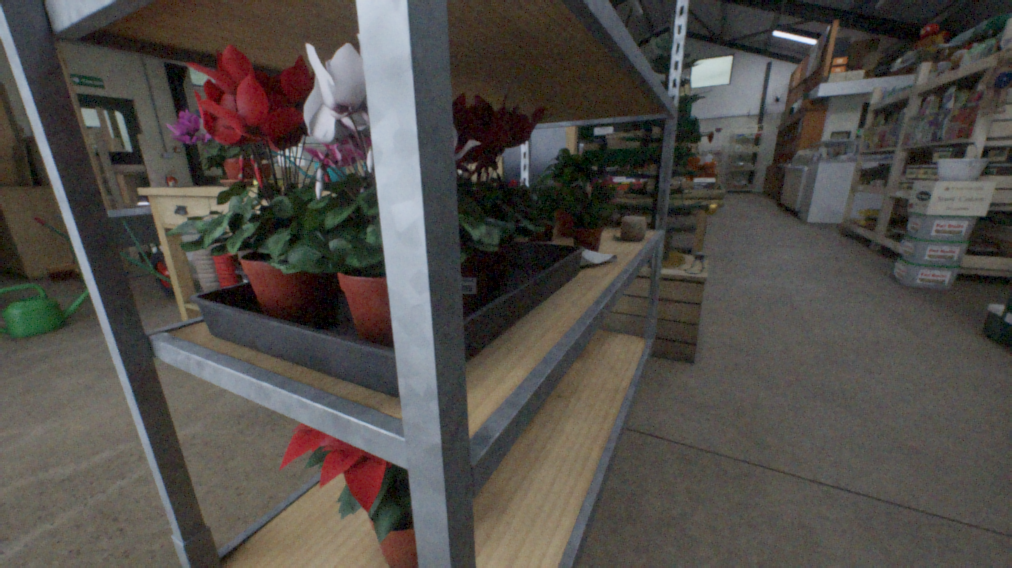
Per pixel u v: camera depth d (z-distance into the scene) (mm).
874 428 1254
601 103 1038
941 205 2484
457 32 492
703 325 2105
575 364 1310
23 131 5208
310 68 640
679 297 1649
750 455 1149
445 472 252
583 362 1322
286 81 428
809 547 868
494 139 482
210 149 1507
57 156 437
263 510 997
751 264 3397
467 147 442
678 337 1696
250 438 1274
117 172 3932
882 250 3829
